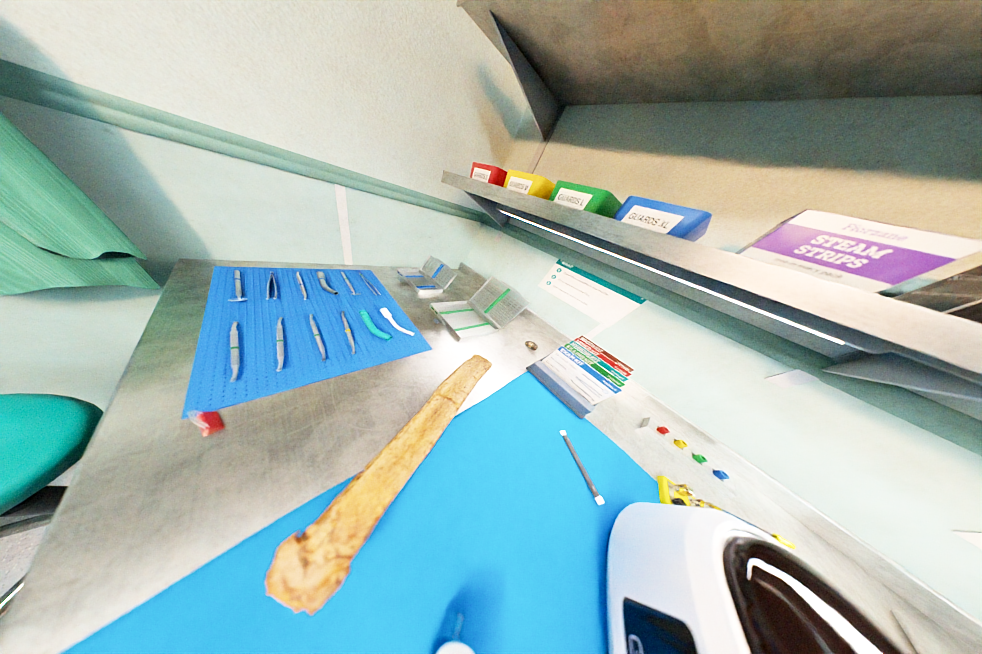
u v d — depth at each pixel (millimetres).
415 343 411
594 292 563
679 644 138
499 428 313
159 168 345
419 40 386
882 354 286
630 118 426
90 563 136
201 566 147
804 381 345
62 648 115
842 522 355
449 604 165
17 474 277
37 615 119
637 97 392
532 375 444
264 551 160
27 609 120
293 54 330
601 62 345
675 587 158
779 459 391
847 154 277
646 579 173
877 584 293
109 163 318
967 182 233
